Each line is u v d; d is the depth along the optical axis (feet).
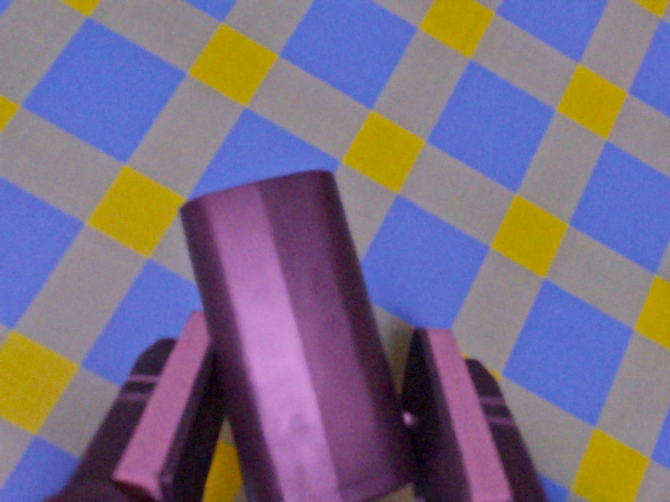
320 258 0.255
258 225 0.252
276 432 0.239
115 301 0.423
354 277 0.262
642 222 0.506
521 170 0.496
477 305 0.468
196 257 0.254
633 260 0.498
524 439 0.455
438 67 0.500
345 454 0.241
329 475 0.239
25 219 0.423
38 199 0.427
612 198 0.505
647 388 0.479
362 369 0.250
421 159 0.482
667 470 0.470
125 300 0.424
